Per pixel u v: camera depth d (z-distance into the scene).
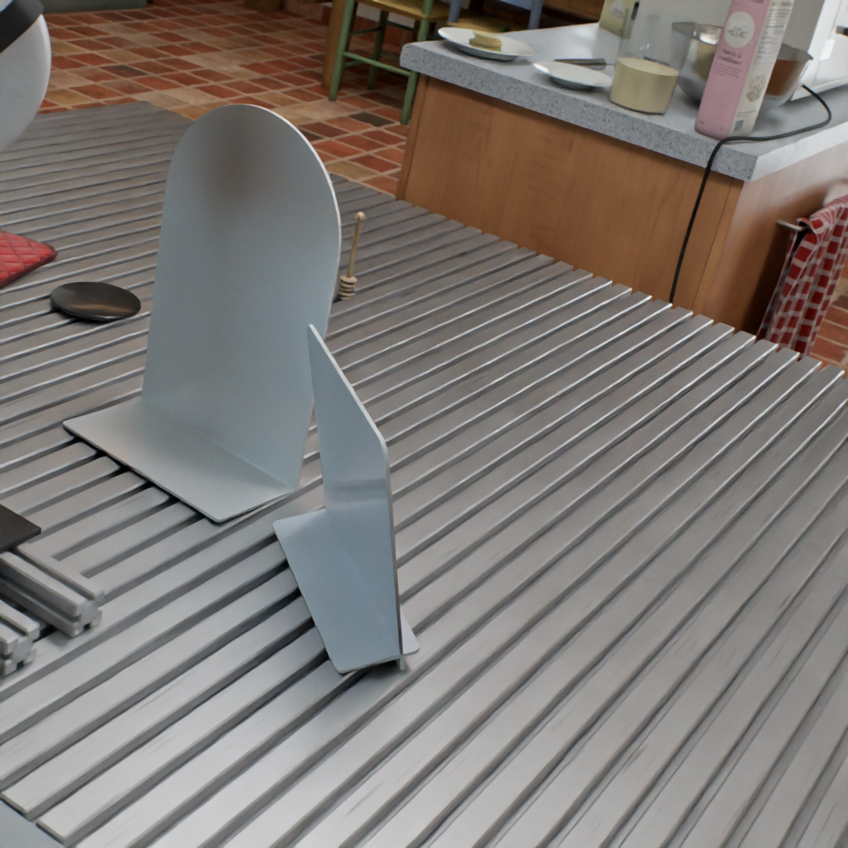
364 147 4.959
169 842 0.783
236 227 1.131
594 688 1.000
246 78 5.572
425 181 2.298
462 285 1.745
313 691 0.932
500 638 1.034
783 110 2.341
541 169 2.173
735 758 0.977
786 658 1.088
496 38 2.247
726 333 1.761
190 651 0.946
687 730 0.976
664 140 2.032
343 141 4.977
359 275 1.694
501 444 1.336
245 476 1.173
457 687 0.977
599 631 1.070
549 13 5.964
